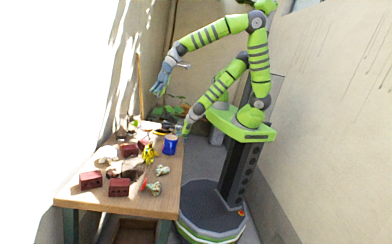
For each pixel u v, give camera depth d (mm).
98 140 1054
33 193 609
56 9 562
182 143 1279
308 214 1172
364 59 989
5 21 418
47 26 540
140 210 720
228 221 1450
